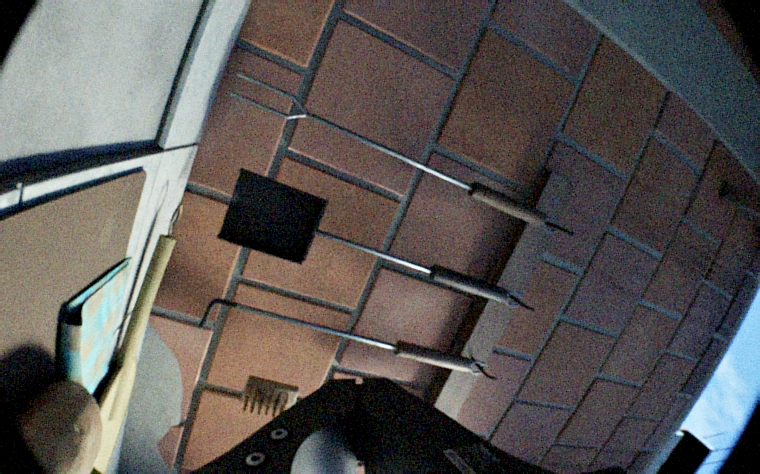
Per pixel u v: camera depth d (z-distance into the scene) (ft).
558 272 2.179
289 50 1.495
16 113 0.421
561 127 1.924
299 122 1.586
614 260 2.263
